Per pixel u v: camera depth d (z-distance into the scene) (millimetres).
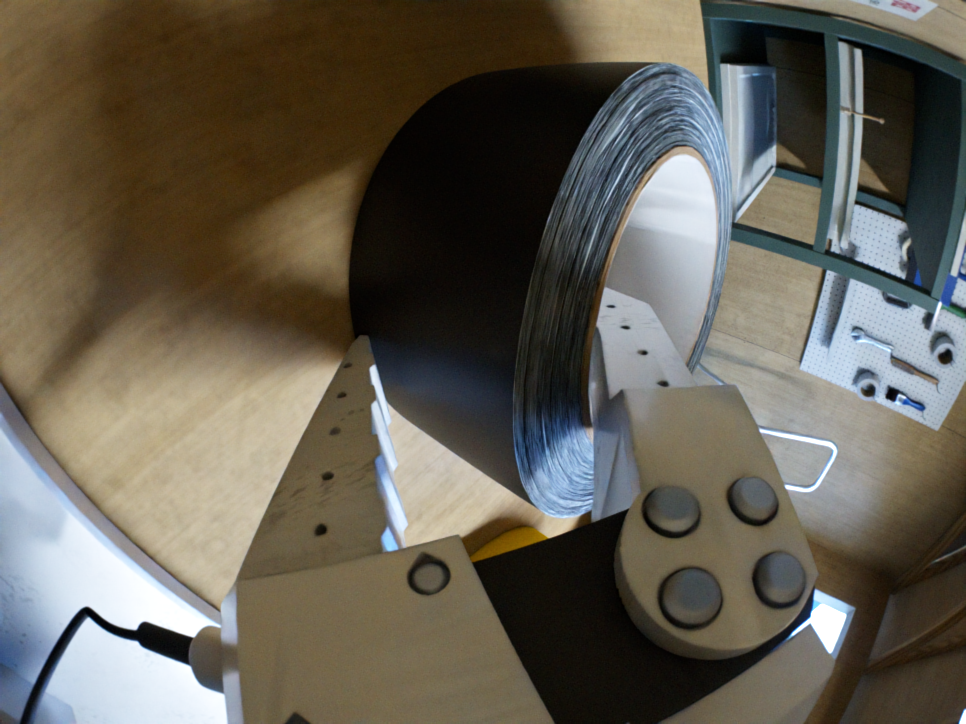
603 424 74
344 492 58
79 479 58
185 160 59
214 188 66
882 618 1432
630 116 65
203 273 70
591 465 103
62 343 51
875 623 1435
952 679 593
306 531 52
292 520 54
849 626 1512
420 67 86
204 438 80
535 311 64
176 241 64
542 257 61
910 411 1214
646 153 73
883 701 975
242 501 92
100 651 55
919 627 1135
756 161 1003
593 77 66
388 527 53
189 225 65
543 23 105
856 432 1515
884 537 1559
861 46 695
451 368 77
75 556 51
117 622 59
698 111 86
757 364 1803
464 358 73
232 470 88
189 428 77
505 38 99
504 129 68
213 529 87
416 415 101
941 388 1046
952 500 1121
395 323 85
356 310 96
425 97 91
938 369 1035
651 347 80
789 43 914
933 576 1294
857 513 1672
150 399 69
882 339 1218
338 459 64
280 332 87
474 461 94
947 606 1008
